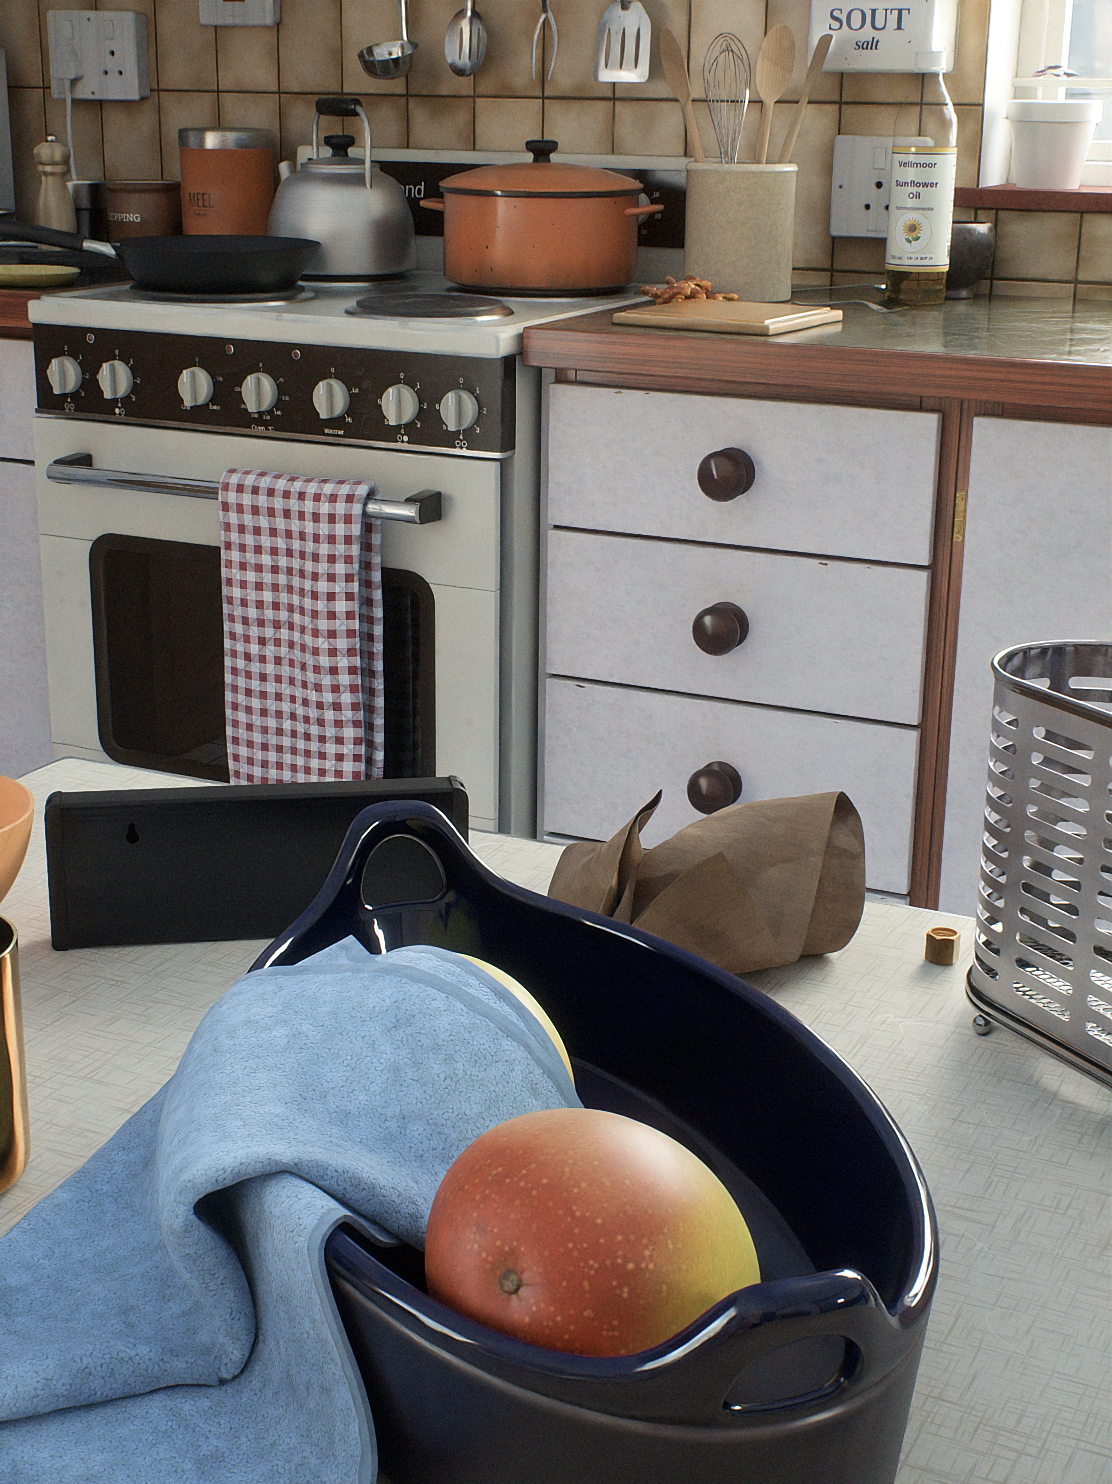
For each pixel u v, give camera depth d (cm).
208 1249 65.5
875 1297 54.0
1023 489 203.9
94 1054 90.4
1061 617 205.5
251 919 102.0
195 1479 62.9
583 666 230.0
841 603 215.1
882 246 261.5
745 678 221.9
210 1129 66.8
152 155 304.2
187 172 284.0
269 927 102.2
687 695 226.7
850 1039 92.6
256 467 233.2
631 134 271.9
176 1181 64.8
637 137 271.6
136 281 260.4
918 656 212.9
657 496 220.9
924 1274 59.9
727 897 96.0
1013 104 251.9
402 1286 59.2
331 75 288.4
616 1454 55.6
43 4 305.6
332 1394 62.6
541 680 234.8
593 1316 57.2
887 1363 55.8
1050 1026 89.4
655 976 83.0
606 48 270.4
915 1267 60.3
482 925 87.7
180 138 283.8
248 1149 64.9
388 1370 60.4
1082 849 86.2
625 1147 60.4
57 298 240.0
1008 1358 69.8
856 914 100.1
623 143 272.7
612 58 265.7
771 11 260.0
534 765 238.6
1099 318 232.1
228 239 256.9
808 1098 74.2
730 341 209.9
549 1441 56.4
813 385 207.2
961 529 209.3
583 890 100.5
